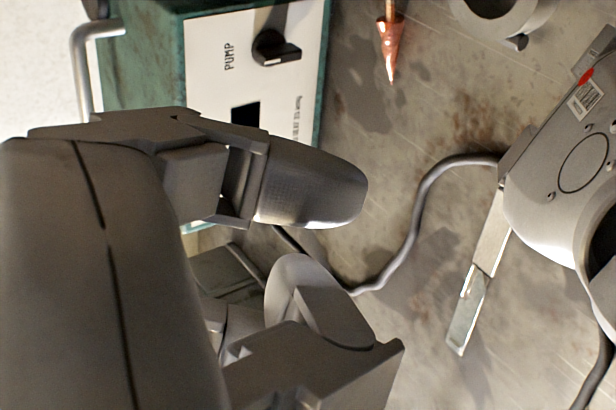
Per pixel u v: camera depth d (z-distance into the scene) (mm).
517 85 468
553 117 278
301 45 596
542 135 279
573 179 240
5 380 95
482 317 569
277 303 181
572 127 259
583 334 487
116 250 112
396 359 157
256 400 127
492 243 526
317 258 769
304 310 166
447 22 503
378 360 151
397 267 647
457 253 571
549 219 245
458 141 530
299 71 610
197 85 555
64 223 113
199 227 643
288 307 176
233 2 535
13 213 112
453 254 575
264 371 136
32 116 811
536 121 464
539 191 258
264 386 131
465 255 563
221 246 940
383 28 536
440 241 584
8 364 96
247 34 557
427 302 625
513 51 462
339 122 654
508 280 531
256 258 904
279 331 151
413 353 669
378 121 604
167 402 98
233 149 196
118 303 105
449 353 621
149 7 537
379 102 595
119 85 651
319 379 138
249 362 137
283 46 567
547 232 246
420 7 521
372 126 613
